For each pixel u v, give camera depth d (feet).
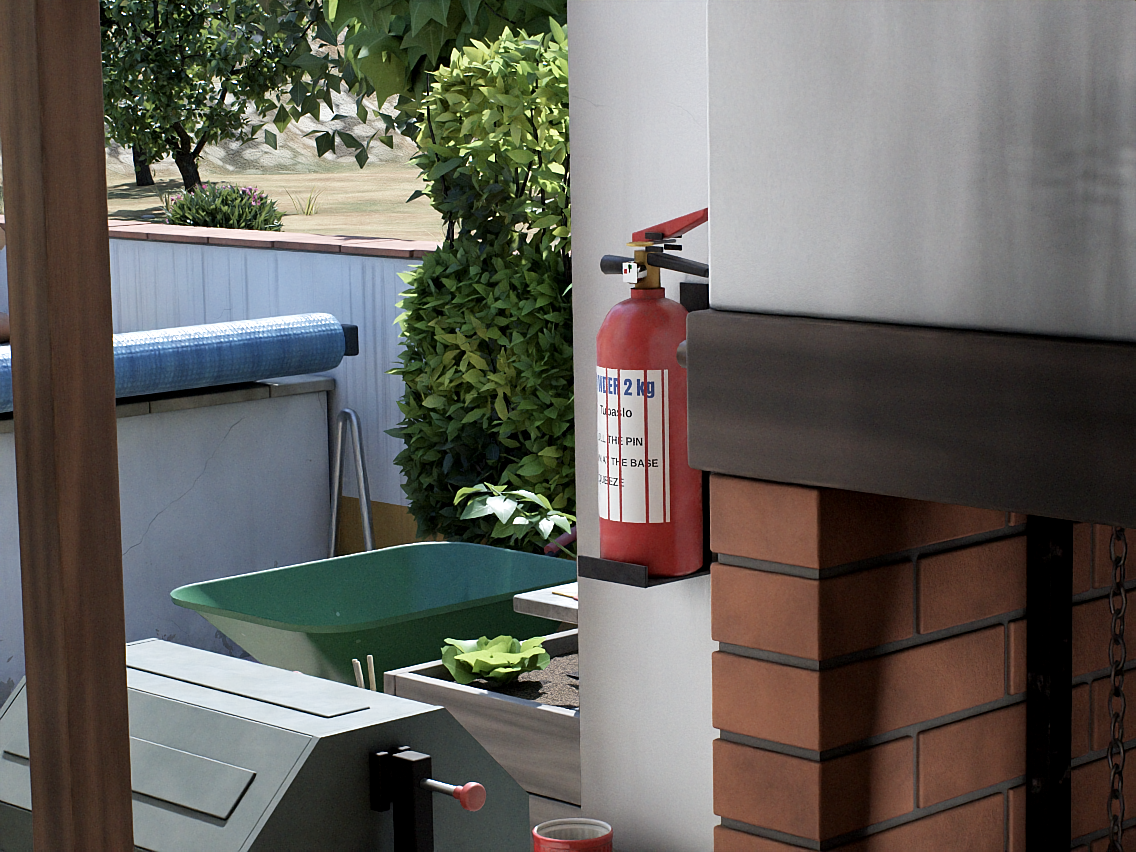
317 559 26.132
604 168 10.026
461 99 23.827
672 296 9.854
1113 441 5.981
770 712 6.855
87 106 9.487
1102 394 5.987
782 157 6.628
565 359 23.146
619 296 10.043
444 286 24.285
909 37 6.316
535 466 23.369
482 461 24.494
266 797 10.436
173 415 24.820
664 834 10.183
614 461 9.545
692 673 9.989
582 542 10.323
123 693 9.807
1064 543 7.245
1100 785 7.603
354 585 21.073
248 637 19.604
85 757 9.717
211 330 24.089
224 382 24.253
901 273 6.408
